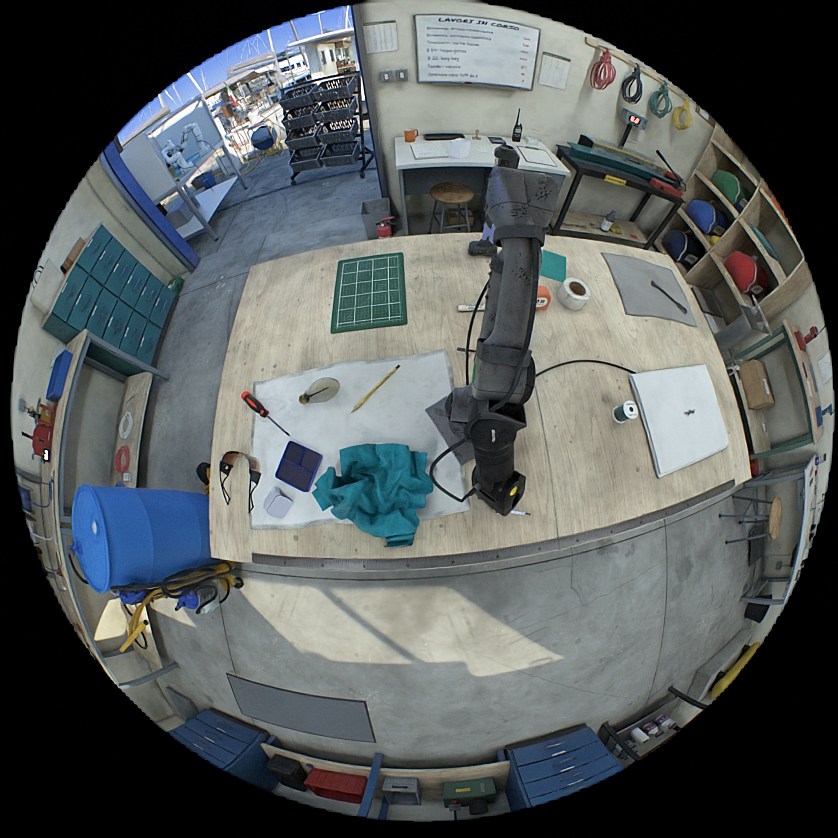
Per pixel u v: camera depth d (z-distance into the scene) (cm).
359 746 89.5
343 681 108.2
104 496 61.1
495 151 42.8
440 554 51.9
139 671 74.3
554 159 123.2
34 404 55.3
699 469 53.0
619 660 101.3
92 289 93.8
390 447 57.3
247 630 116.7
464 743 90.0
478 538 52.5
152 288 158.9
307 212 220.3
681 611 105.1
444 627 118.8
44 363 65.4
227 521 54.5
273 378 65.1
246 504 55.8
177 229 209.1
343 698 104.0
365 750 88.1
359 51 64.4
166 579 73.8
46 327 60.1
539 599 120.6
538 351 64.5
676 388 58.2
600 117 100.4
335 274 74.7
